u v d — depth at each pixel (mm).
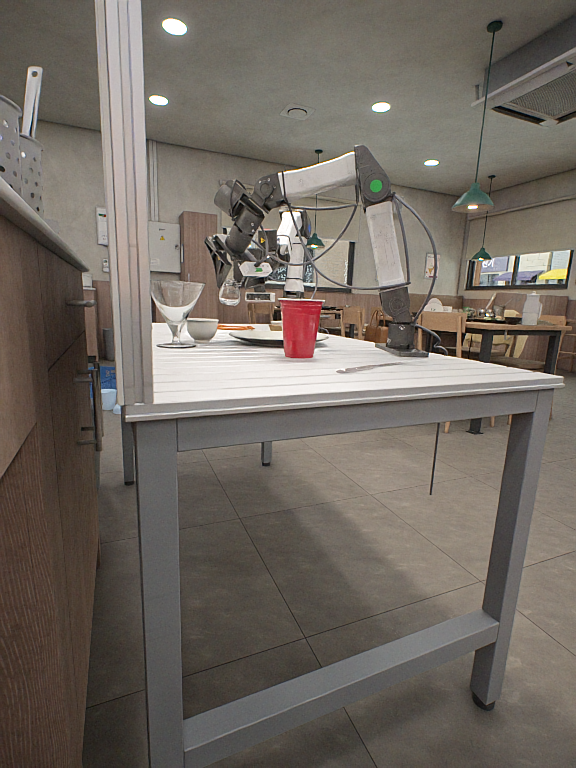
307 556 1332
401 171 5950
